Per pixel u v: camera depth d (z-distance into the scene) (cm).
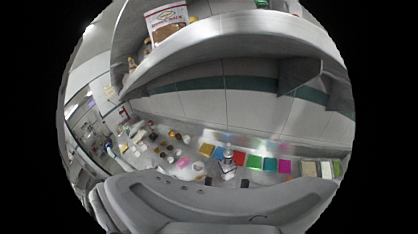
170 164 45.0
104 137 237.6
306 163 20.0
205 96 41.1
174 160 47.2
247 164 35.8
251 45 7.5
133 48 33.6
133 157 50.7
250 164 35.3
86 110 127.4
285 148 30.7
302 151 24.3
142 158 49.8
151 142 64.0
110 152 23.2
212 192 5.3
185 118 60.5
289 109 23.2
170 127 77.9
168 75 43.6
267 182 25.6
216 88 35.7
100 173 59.4
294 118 23.3
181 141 60.4
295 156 28.4
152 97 68.0
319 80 8.3
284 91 16.5
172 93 51.3
